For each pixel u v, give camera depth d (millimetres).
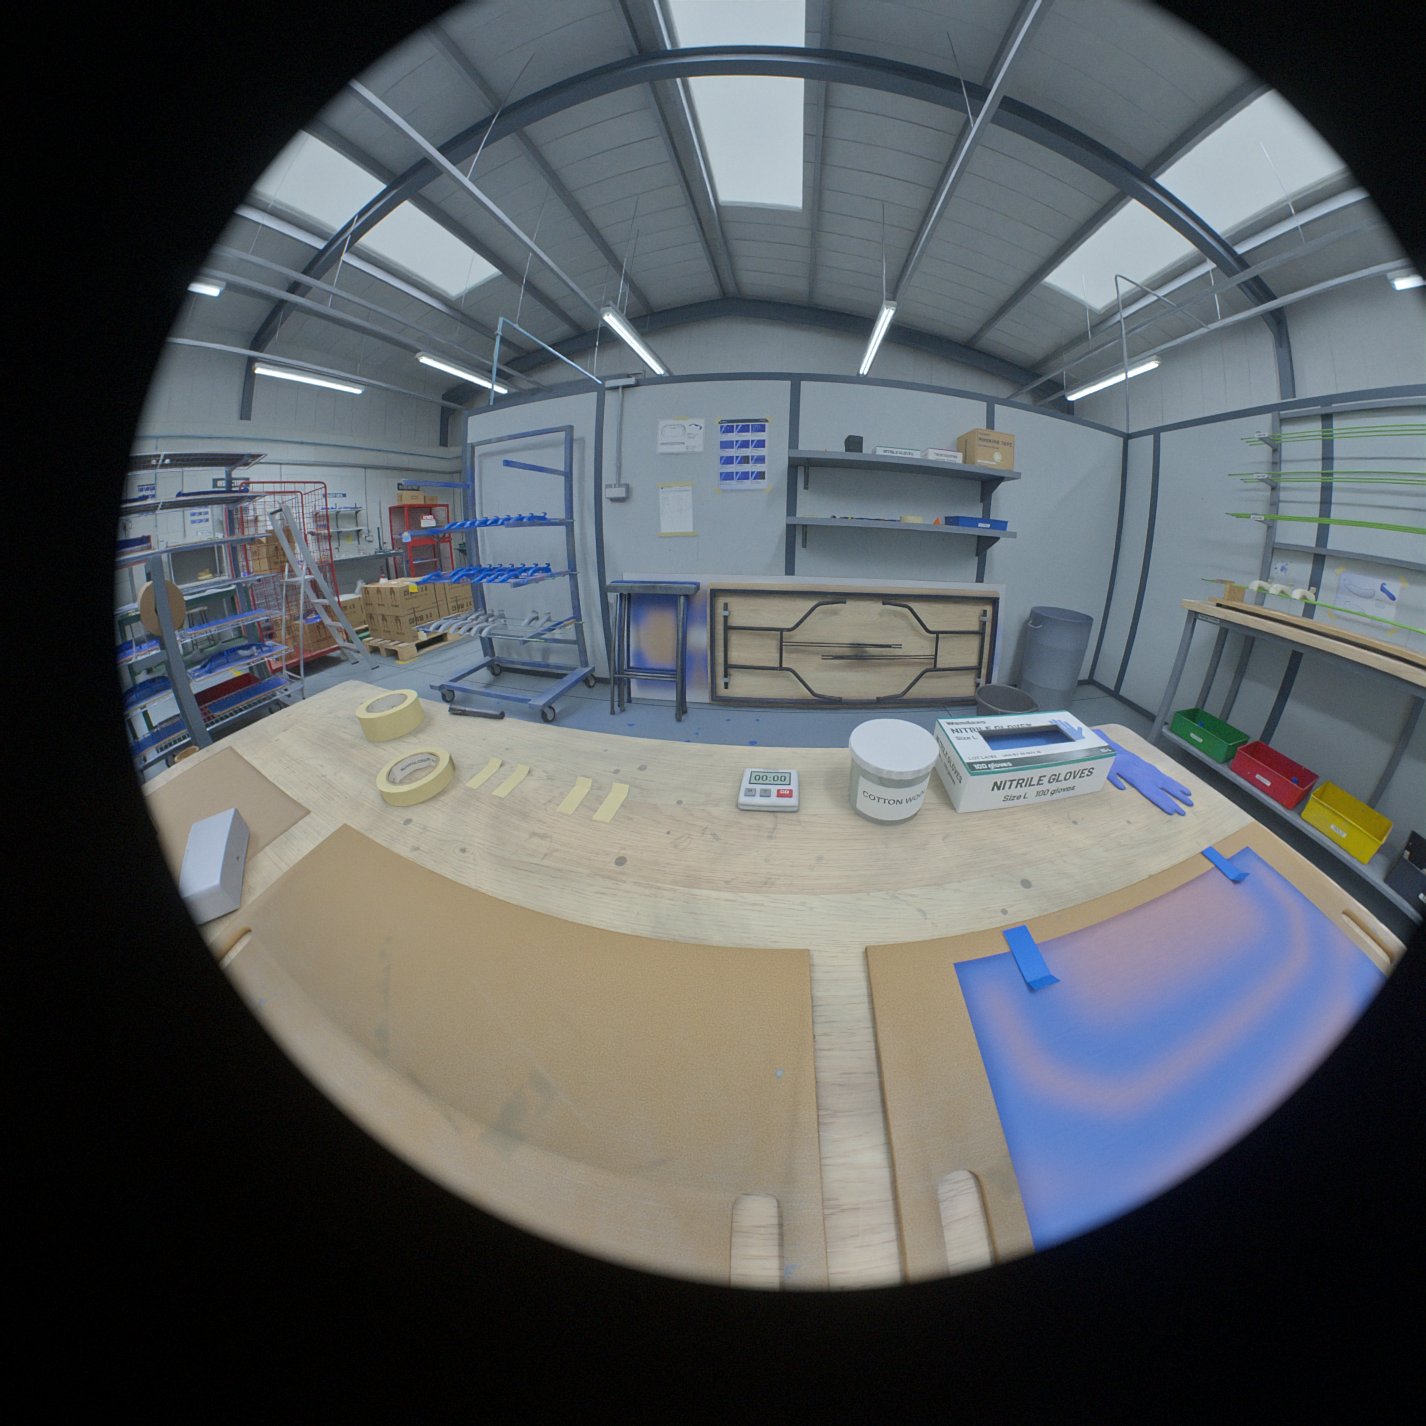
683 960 186
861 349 4936
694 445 1798
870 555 1977
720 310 4492
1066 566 2025
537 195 1760
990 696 1806
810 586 1943
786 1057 123
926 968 184
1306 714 694
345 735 305
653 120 1389
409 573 4249
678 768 435
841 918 240
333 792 205
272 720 238
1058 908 219
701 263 3621
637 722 1718
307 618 1487
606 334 4472
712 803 377
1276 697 862
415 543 3961
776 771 423
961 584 1990
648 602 1937
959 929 220
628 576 1919
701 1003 155
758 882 275
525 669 2083
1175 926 153
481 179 1268
